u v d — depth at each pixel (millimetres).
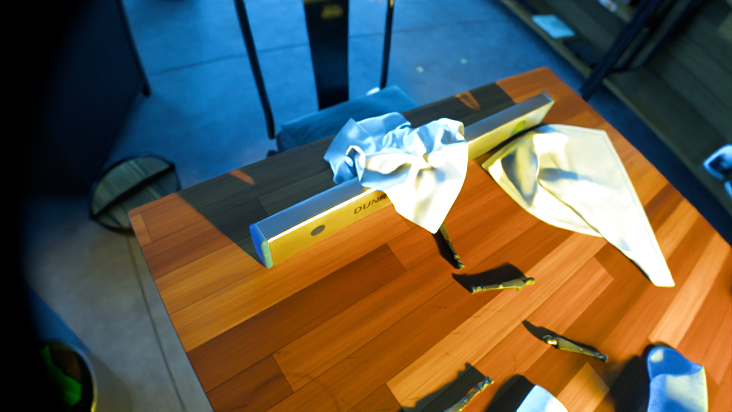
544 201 470
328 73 815
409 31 1983
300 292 334
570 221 476
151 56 1401
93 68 913
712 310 464
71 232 953
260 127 1354
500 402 329
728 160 1528
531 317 385
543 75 662
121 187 971
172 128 1245
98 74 945
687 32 1832
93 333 841
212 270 322
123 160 887
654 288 456
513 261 418
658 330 421
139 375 830
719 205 1928
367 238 383
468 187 461
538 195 467
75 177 892
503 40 2214
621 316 418
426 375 325
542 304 398
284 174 398
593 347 385
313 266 351
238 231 349
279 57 1593
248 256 339
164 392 829
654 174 593
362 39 1827
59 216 963
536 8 2352
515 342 365
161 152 1182
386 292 357
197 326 293
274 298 325
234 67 1488
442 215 372
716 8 1664
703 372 383
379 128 460
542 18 2277
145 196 979
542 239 448
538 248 439
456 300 373
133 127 1201
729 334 450
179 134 1240
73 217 977
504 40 2217
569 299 411
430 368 329
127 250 982
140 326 891
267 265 330
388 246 385
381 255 377
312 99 1504
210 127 1292
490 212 449
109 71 1003
